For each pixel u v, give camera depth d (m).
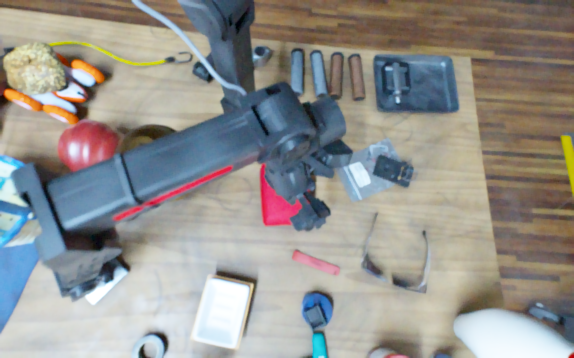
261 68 0.793
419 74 0.828
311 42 1.847
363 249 0.697
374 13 1.940
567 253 1.650
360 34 1.892
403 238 0.712
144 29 0.790
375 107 0.794
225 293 0.627
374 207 0.725
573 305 1.583
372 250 0.699
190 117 0.741
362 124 0.778
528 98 1.876
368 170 0.740
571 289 1.603
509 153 1.771
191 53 0.786
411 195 0.741
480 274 0.707
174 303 0.635
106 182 0.265
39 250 0.245
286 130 0.292
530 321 0.520
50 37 0.761
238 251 0.672
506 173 1.738
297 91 0.753
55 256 0.244
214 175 0.305
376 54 0.835
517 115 1.840
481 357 0.562
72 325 0.611
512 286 1.580
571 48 1.996
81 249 0.267
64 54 0.753
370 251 0.698
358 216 0.716
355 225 0.710
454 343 0.665
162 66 0.769
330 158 0.428
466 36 1.954
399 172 0.743
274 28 1.848
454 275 0.701
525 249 1.635
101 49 0.757
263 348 0.628
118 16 1.771
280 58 0.806
